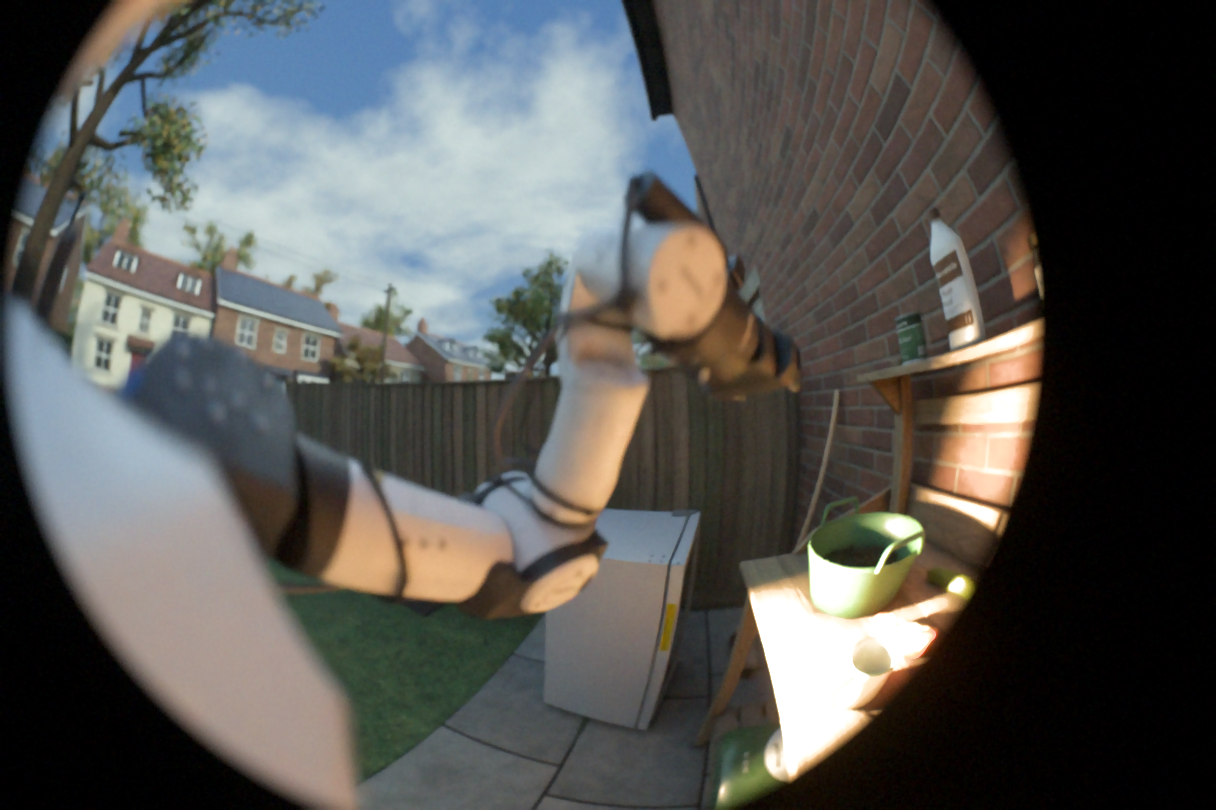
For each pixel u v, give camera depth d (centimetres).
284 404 15.0
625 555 77.5
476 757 37.0
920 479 28.9
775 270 151.0
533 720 58.4
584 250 24.6
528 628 129.0
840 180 64.9
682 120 304.8
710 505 139.0
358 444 262.9
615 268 19.6
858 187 55.6
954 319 17.9
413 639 109.9
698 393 157.4
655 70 288.7
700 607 120.4
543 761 35.8
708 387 31.0
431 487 217.8
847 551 32.6
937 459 24.0
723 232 265.1
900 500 31.6
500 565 20.0
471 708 64.5
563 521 24.0
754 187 155.1
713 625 100.6
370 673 75.2
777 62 72.0
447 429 222.6
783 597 34.5
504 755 38.9
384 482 18.9
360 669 76.0
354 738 33.4
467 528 20.4
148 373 6.9
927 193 25.4
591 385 21.9
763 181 138.0
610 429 22.0
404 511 17.5
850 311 75.2
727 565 122.9
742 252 215.1
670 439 158.3
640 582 69.5
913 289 38.5
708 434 150.1
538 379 24.7
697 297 17.3
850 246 69.1
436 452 222.8
